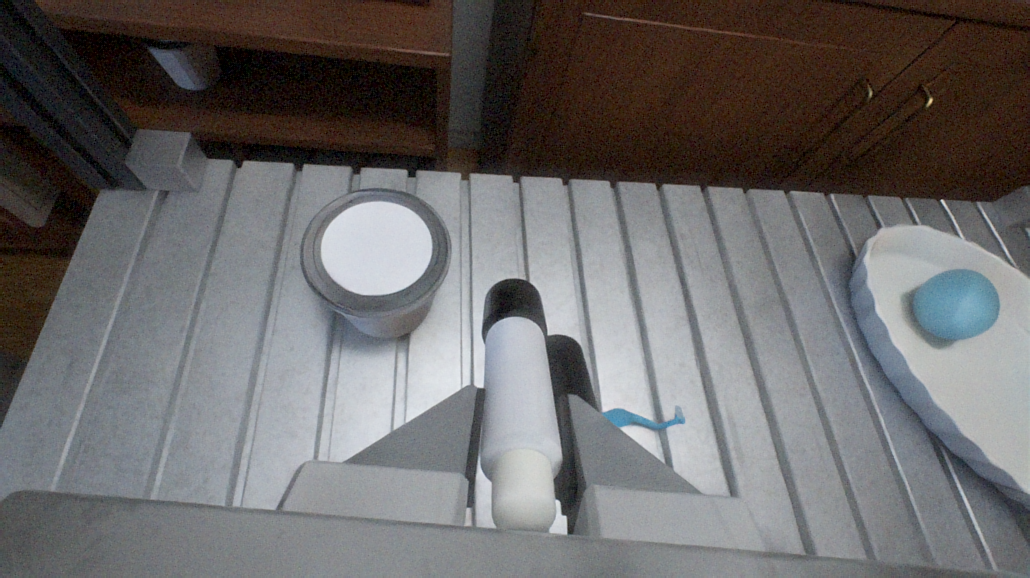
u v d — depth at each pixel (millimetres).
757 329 426
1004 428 415
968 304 405
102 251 360
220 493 302
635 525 71
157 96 718
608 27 524
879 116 675
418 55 584
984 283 414
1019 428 417
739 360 409
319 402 337
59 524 51
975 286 411
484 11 1008
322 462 75
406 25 598
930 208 539
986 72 605
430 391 353
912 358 432
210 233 381
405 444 85
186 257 369
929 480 387
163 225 377
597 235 444
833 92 626
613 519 71
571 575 52
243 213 394
